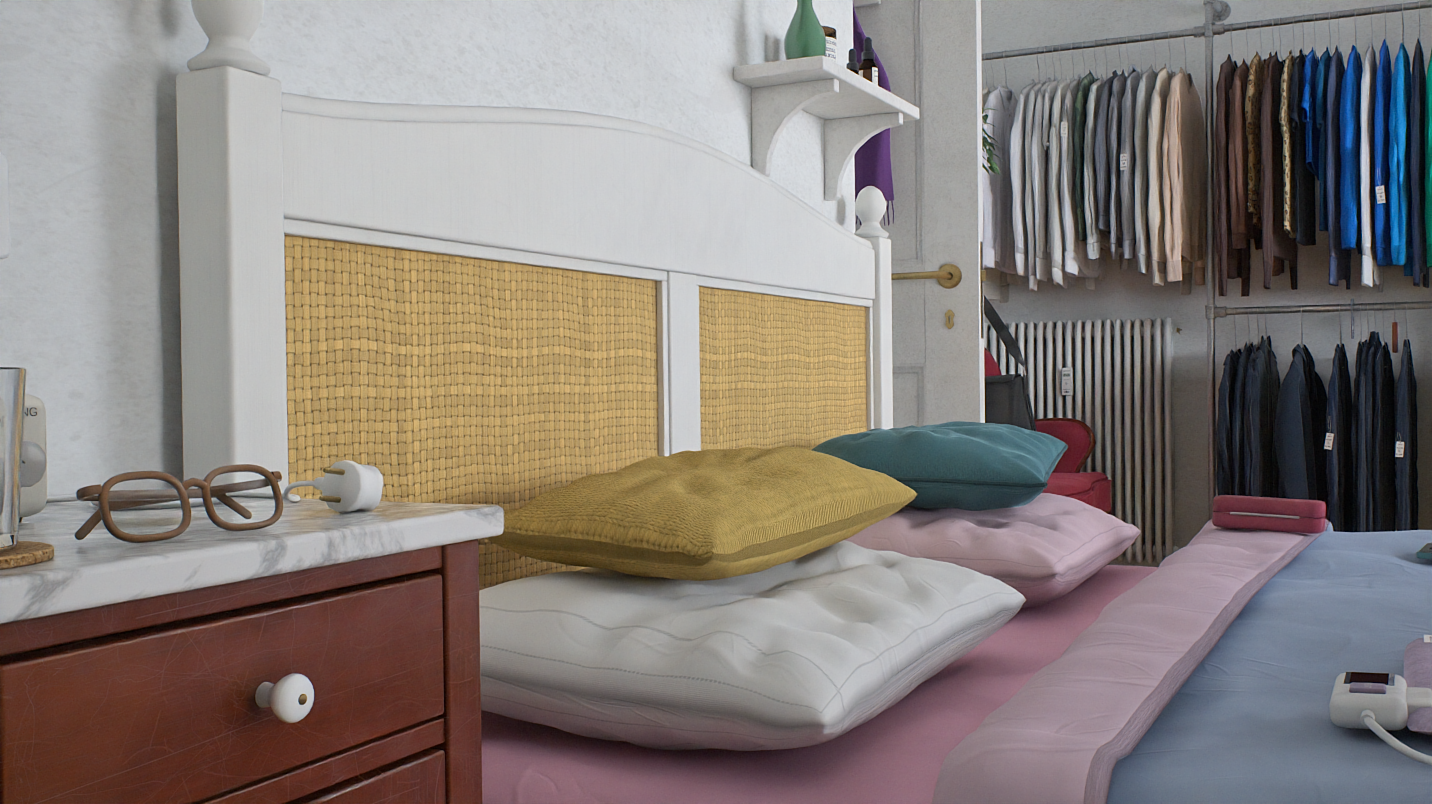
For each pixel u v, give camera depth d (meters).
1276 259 4.941
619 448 1.776
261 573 0.776
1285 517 2.090
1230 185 4.789
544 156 1.595
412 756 0.929
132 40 1.173
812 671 1.106
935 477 1.977
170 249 1.208
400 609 0.904
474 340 1.499
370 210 1.326
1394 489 4.985
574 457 1.679
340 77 1.402
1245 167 4.849
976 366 2.803
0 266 1.061
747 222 2.088
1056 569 1.772
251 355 1.174
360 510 0.952
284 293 1.211
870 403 2.589
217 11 1.167
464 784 0.964
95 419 1.138
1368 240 4.608
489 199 1.498
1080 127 5.036
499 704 1.226
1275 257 4.898
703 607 1.275
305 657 0.825
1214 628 1.346
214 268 1.161
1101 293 5.576
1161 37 5.119
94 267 1.138
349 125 1.300
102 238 1.145
